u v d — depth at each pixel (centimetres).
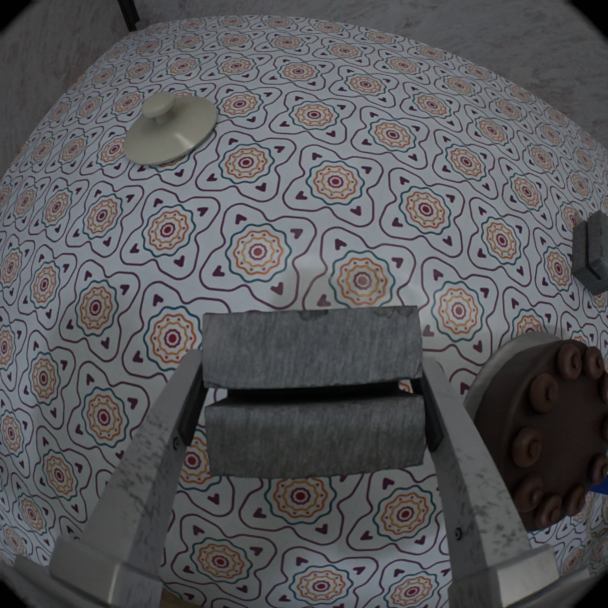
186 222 22.1
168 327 20.1
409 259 21.4
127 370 19.3
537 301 20.8
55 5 14.9
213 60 28.0
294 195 22.6
